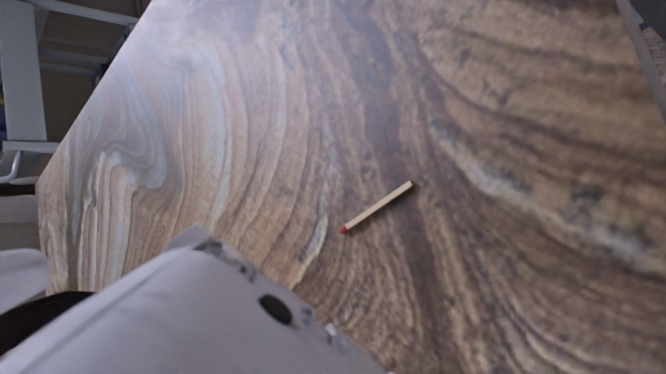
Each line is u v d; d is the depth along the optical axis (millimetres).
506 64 156
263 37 259
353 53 208
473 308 168
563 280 145
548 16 145
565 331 144
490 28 160
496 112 159
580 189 140
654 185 126
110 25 1598
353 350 74
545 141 147
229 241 293
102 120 472
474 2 164
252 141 270
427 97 180
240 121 279
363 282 208
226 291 57
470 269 169
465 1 166
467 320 170
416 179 185
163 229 368
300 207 240
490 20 160
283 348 54
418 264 186
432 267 181
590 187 138
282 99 248
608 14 133
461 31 168
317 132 228
